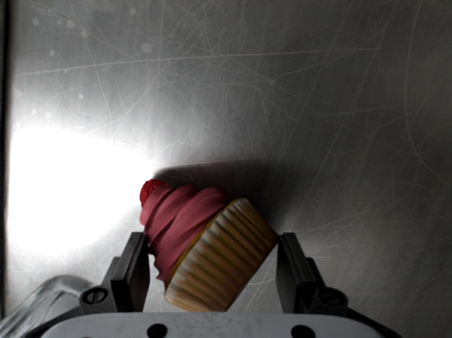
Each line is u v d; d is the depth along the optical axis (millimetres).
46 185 209
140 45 178
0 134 198
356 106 177
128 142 195
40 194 211
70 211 213
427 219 191
